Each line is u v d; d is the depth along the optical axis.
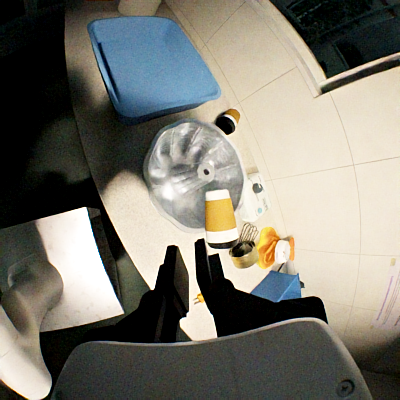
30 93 0.712
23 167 0.735
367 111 0.223
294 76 0.333
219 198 0.302
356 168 0.307
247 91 0.477
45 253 0.351
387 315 0.242
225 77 0.510
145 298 0.071
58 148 0.893
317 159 0.398
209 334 0.438
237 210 0.393
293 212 0.542
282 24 0.297
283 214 0.584
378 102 0.188
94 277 0.427
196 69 0.424
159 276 0.092
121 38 0.350
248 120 0.535
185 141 0.408
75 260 0.403
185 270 0.111
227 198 0.306
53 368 0.527
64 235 0.395
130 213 0.366
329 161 0.369
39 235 0.347
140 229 0.375
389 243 0.257
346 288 0.417
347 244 0.390
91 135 0.326
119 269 1.067
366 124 0.240
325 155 0.372
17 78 0.598
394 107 0.158
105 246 0.914
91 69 0.316
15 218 0.682
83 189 0.990
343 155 0.327
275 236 0.555
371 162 0.264
